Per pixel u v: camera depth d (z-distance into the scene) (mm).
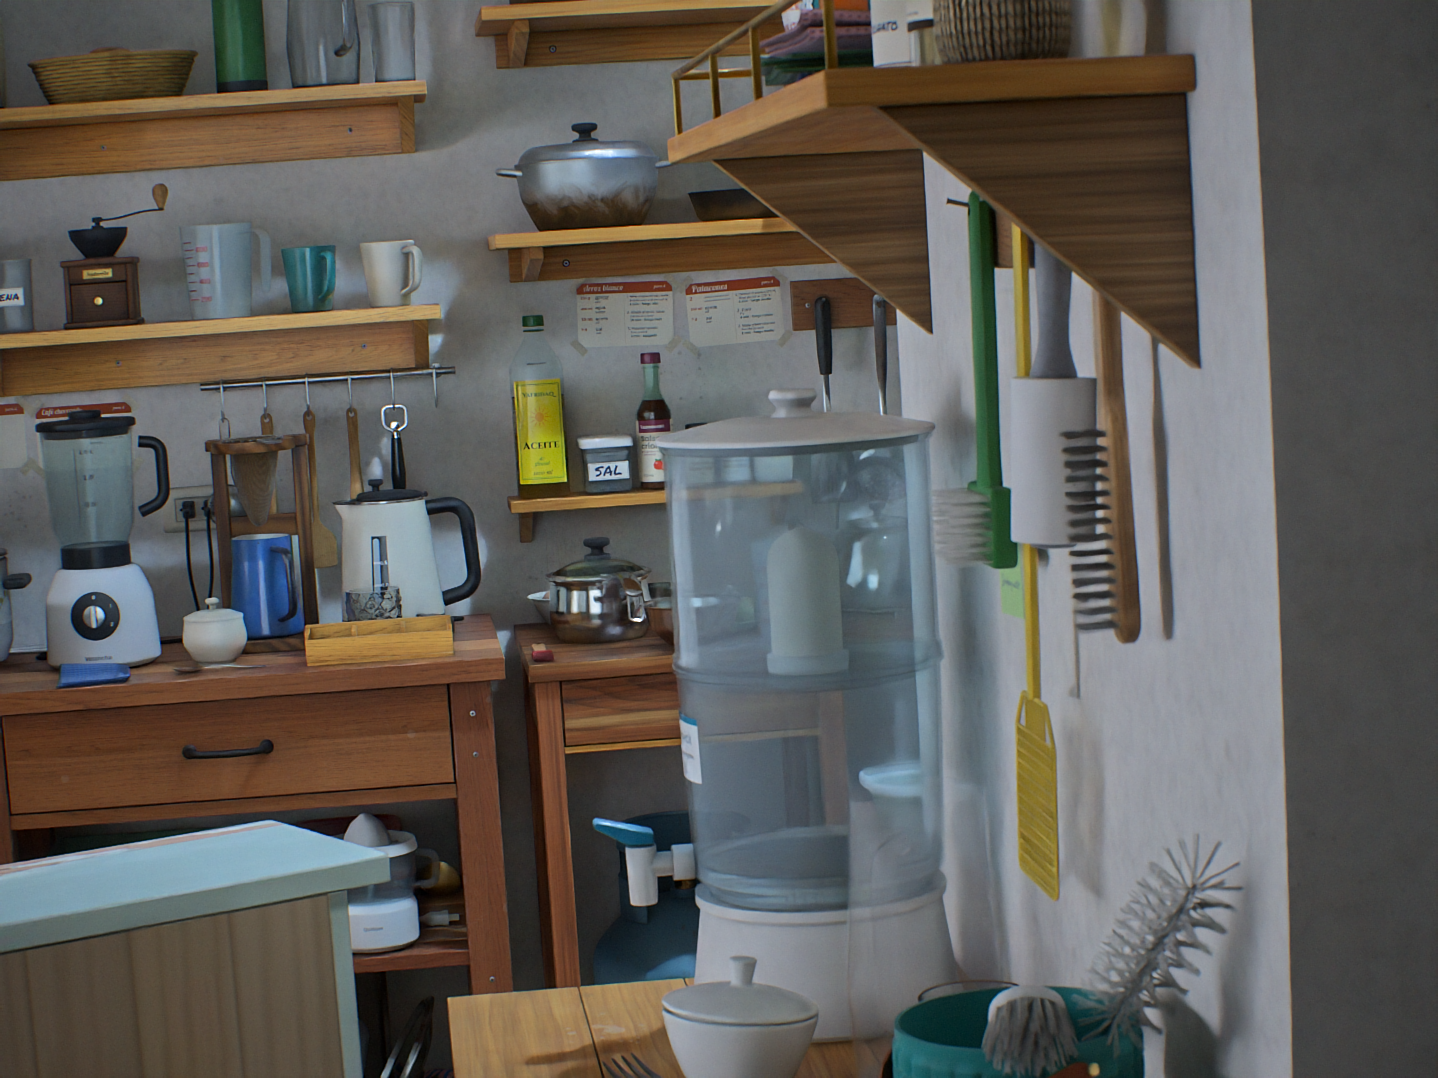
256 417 4612
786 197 2321
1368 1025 1495
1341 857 1483
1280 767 1481
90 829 4652
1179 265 1568
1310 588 1466
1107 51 1721
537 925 4749
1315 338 1453
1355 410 1459
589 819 4740
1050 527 1765
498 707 4704
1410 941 1493
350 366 4596
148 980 2458
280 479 4626
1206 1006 1654
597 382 4666
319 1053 2556
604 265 4626
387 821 4606
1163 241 1566
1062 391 1755
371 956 4219
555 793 4235
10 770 4117
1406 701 1478
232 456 4367
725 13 4428
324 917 2552
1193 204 1564
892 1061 1709
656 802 4749
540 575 4689
